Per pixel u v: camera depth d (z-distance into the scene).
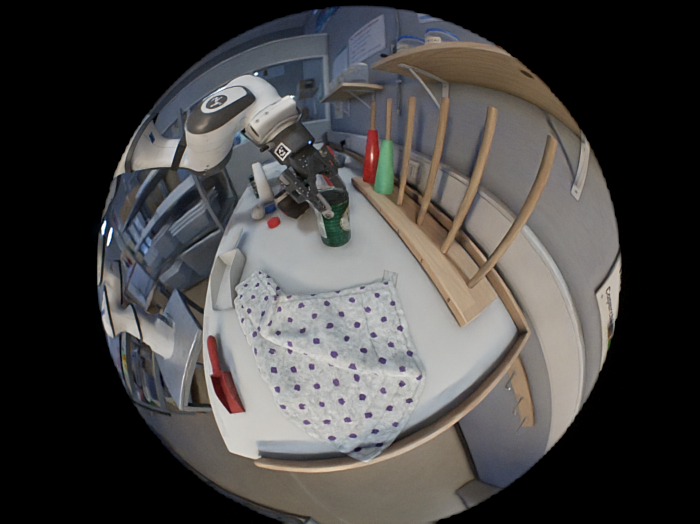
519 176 0.158
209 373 0.154
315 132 1.182
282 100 0.089
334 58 0.350
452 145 0.295
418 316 0.246
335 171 0.262
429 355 0.205
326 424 0.140
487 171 0.239
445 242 0.278
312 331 0.216
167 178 0.543
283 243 0.354
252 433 0.104
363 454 0.099
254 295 0.248
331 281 0.290
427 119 0.308
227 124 0.079
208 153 0.100
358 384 0.182
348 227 0.321
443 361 0.196
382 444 0.115
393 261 0.316
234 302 0.246
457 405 0.142
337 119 0.968
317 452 0.106
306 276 0.297
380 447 0.109
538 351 0.158
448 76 0.098
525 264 0.187
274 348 0.202
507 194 0.214
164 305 0.776
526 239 0.175
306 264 0.314
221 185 1.112
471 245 0.311
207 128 0.057
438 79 0.134
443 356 0.201
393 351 0.208
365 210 0.427
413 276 0.294
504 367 0.143
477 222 0.294
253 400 0.149
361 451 0.107
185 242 0.818
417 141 0.411
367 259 0.320
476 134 0.202
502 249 0.156
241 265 0.299
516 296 0.257
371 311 0.250
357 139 0.709
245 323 0.215
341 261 0.317
